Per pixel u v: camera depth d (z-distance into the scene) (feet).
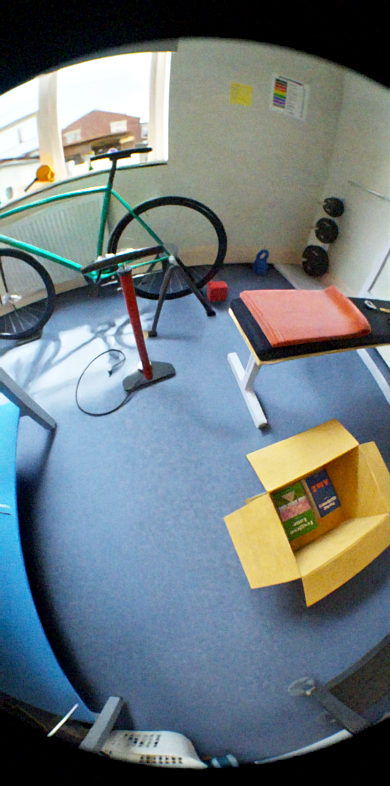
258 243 5.097
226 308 4.418
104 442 2.958
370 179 2.150
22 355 3.713
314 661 1.349
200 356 3.745
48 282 3.156
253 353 2.181
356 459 2.167
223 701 1.033
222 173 3.195
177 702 1.012
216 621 1.858
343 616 1.725
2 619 0.971
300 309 2.206
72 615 1.710
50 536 2.245
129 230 4.044
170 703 0.989
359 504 2.175
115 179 2.833
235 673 1.377
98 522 2.427
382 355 4.055
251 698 1.039
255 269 5.187
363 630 1.499
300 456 2.104
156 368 3.522
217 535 2.438
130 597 1.975
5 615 1.021
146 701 0.975
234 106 1.543
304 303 2.275
